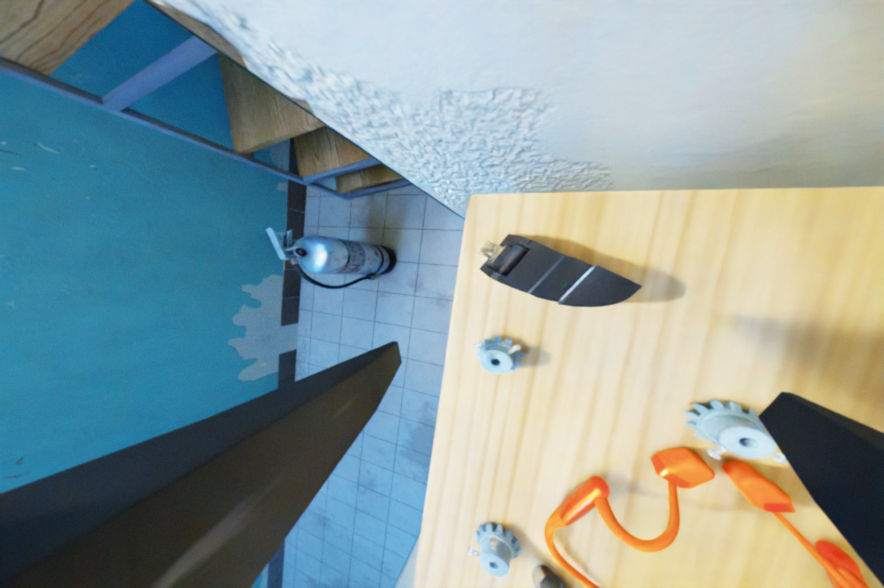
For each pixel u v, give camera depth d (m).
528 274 0.144
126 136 0.758
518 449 0.175
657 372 0.145
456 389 0.187
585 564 0.166
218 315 1.057
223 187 0.998
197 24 0.089
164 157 0.837
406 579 0.421
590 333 0.155
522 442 0.174
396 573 1.327
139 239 0.818
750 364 0.131
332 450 0.050
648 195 0.140
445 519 0.199
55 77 0.640
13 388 0.661
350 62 0.102
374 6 0.079
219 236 1.013
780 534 0.133
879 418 0.118
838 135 0.124
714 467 0.140
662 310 0.142
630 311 0.147
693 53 0.086
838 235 0.117
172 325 0.929
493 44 0.089
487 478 0.185
